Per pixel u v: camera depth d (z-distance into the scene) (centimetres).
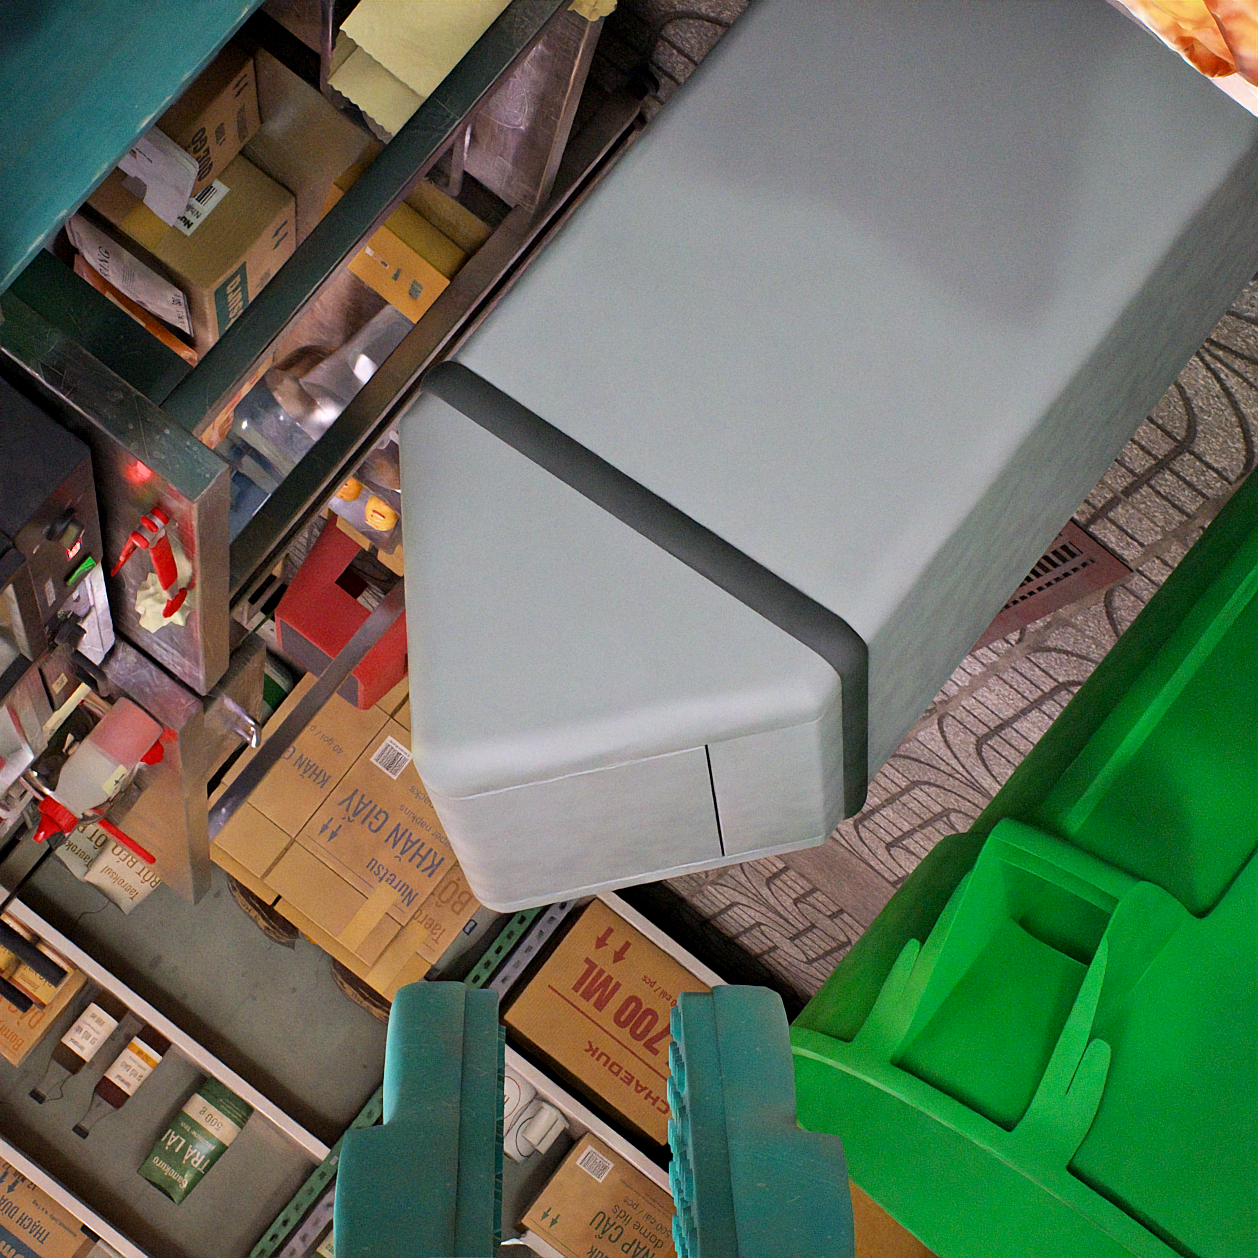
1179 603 237.4
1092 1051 206.0
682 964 616.5
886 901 507.6
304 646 544.7
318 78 299.2
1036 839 212.0
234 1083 598.0
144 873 616.8
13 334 206.6
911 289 201.5
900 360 199.6
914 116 206.4
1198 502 290.3
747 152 206.5
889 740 219.9
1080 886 211.0
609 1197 607.6
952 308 200.7
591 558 196.3
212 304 333.9
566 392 201.0
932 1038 215.9
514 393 201.3
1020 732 384.9
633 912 615.9
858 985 226.7
